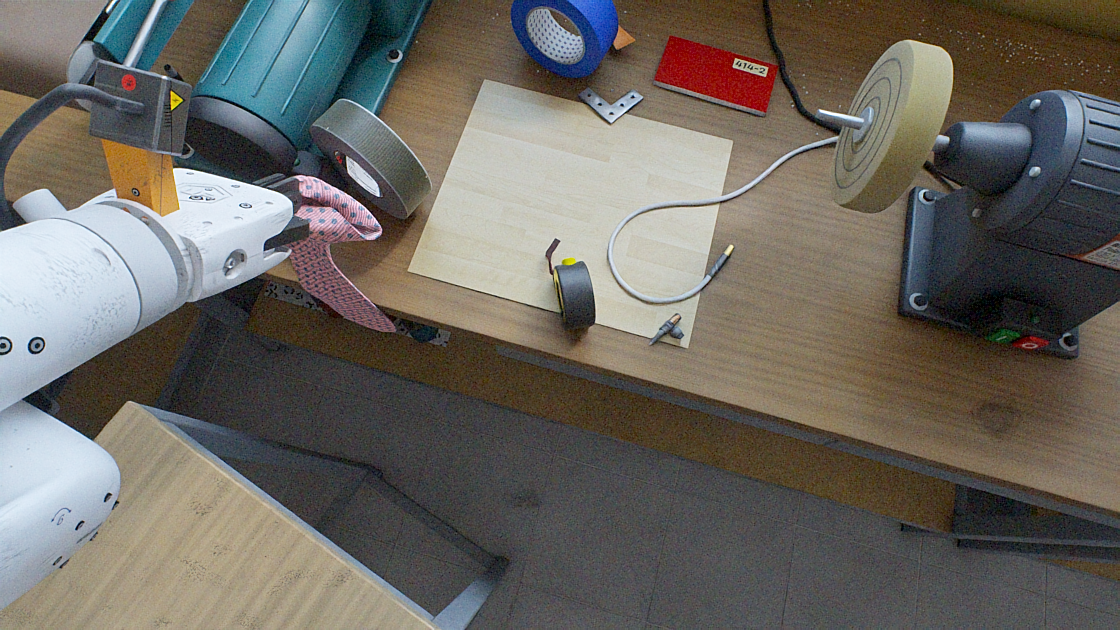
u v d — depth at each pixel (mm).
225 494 561
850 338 662
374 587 538
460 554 1394
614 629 1349
